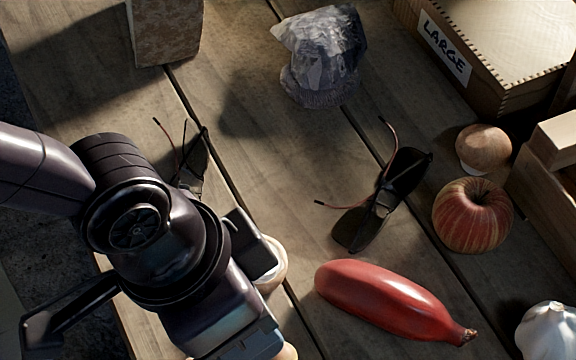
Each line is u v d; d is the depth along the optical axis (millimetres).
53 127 778
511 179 726
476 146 735
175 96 806
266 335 534
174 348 651
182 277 465
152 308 470
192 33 799
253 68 831
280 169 758
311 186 748
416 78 831
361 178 755
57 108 791
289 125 789
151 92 808
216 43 850
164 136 776
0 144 359
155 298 467
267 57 841
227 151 768
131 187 402
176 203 450
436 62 839
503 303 684
